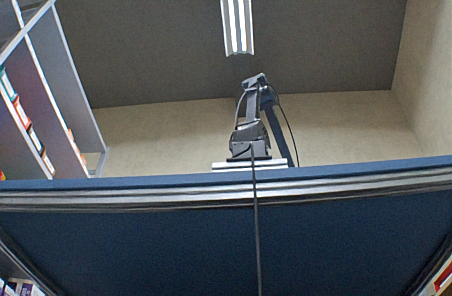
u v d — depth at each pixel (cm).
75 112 231.3
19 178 174.0
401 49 352.4
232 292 131.0
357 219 97.4
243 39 304.7
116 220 97.6
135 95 406.2
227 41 306.3
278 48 365.0
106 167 349.1
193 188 86.1
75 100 224.3
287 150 140.0
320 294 134.9
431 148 303.8
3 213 98.2
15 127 148.9
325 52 366.7
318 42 358.7
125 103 414.0
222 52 368.9
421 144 325.4
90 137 247.1
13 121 146.4
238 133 105.7
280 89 400.9
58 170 218.9
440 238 108.4
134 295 135.8
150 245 106.6
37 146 167.2
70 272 124.0
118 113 407.7
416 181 80.7
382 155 328.7
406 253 114.0
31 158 163.1
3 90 136.9
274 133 141.0
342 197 83.4
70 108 228.8
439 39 267.1
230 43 310.0
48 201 86.5
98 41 356.5
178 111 399.7
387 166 83.8
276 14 338.4
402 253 113.8
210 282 124.5
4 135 152.4
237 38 308.8
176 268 117.0
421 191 82.6
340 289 132.4
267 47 364.4
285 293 132.6
